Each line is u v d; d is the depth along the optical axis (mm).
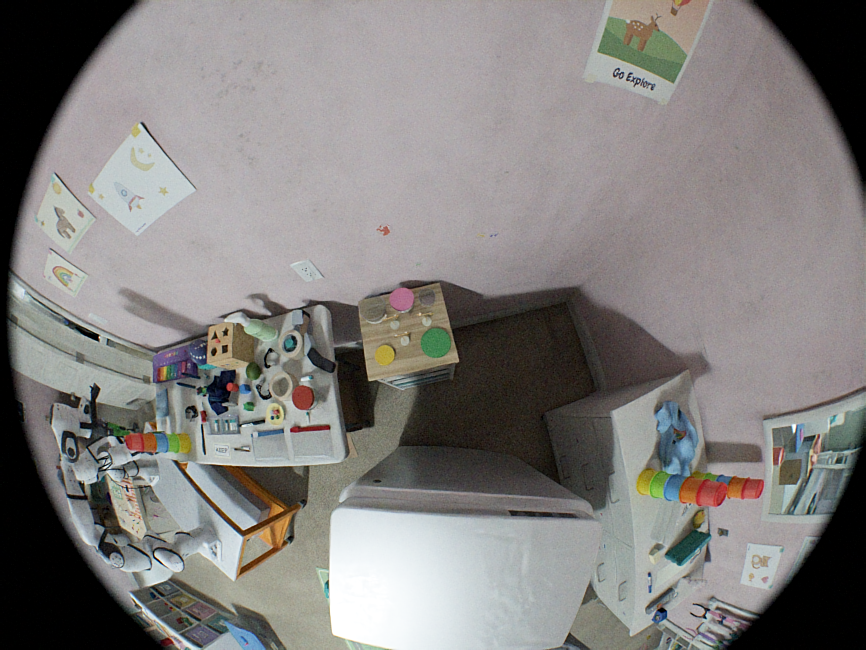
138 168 218
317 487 1307
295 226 574
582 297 1533
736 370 519
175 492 654
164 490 641
